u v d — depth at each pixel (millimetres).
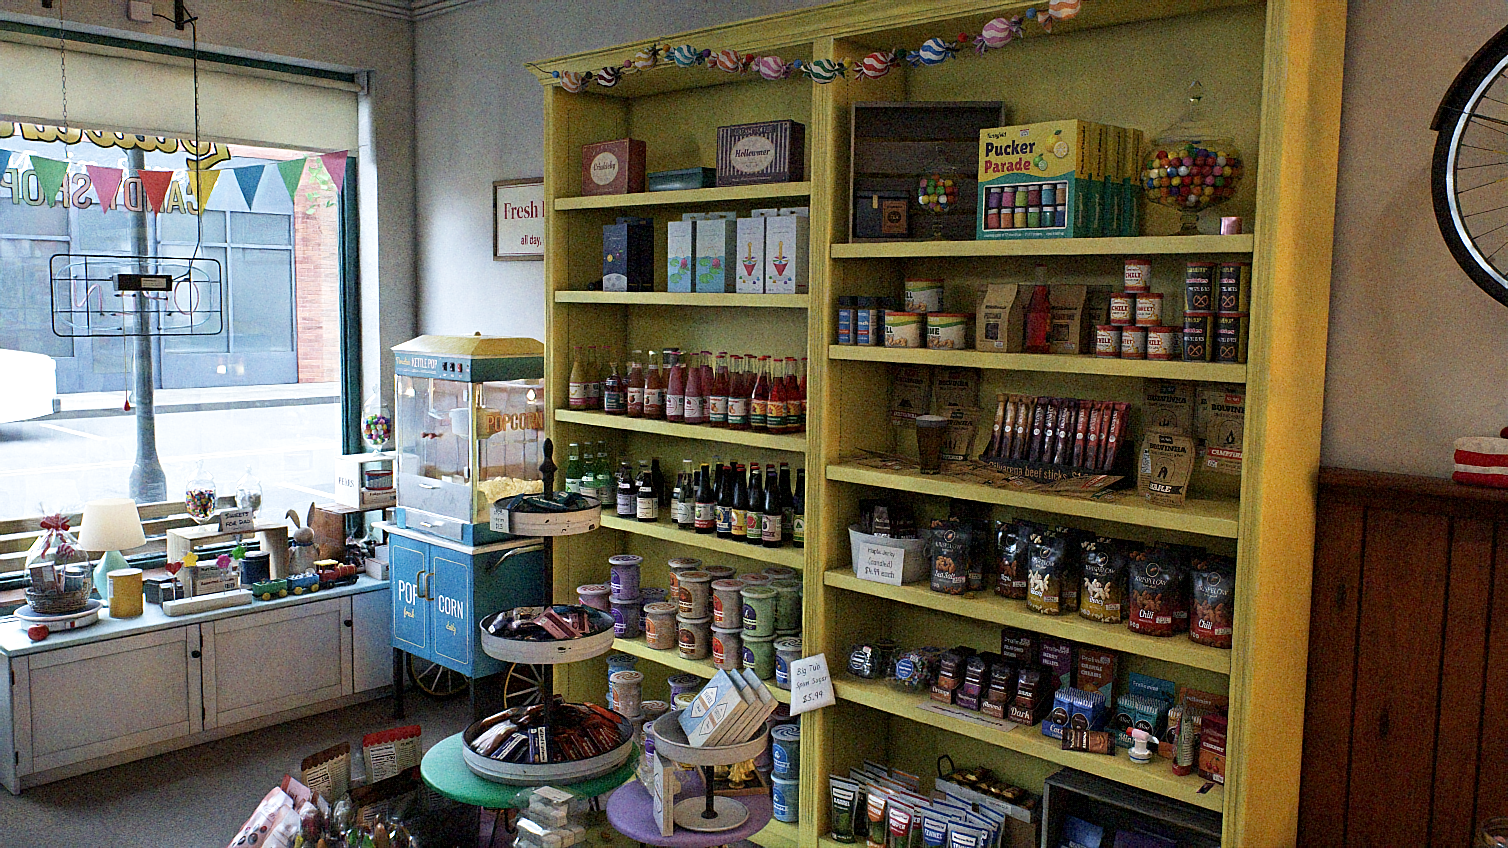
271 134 5261
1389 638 2886
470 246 5408
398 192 5619
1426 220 2798
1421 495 2763
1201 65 3089
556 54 4913
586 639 2667
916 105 3409
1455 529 2777
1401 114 2819
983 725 3254
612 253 4211
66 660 4251
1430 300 2802
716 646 3924
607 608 4422
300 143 5360
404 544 4843
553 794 2477
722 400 3881
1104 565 3070
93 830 3921
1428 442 2823
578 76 4056
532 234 5083
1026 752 3161
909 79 3700
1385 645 2893
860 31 3376
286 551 5062
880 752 3886
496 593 4609
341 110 5488
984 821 3384
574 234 4440
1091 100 3299
